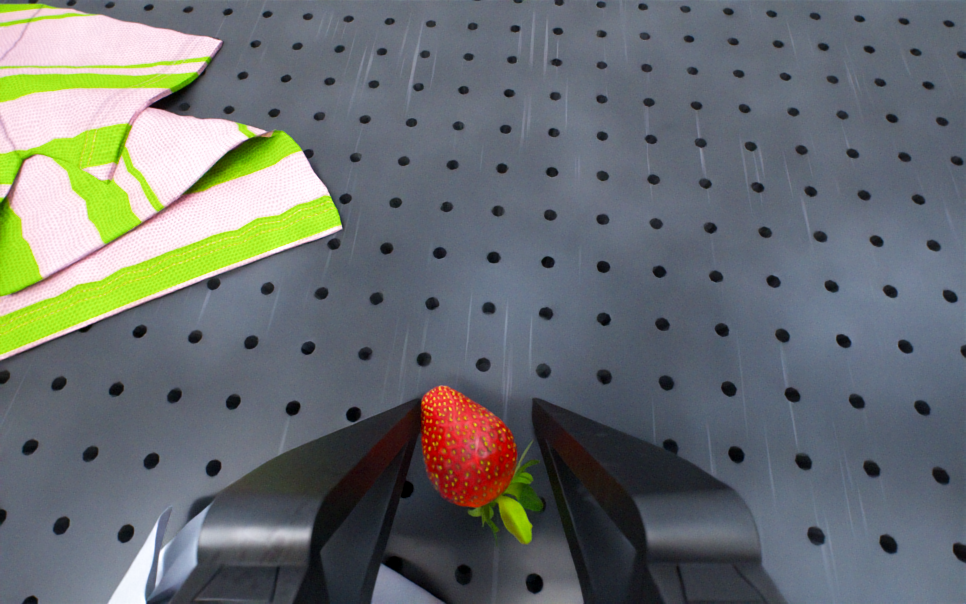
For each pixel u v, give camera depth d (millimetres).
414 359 161
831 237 178
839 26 223
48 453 151
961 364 158
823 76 211
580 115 204
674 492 68
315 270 175
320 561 68
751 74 212
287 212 183
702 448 148
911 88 207
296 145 188
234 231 180
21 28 227
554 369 159
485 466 119
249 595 59
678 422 152
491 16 229
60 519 144
